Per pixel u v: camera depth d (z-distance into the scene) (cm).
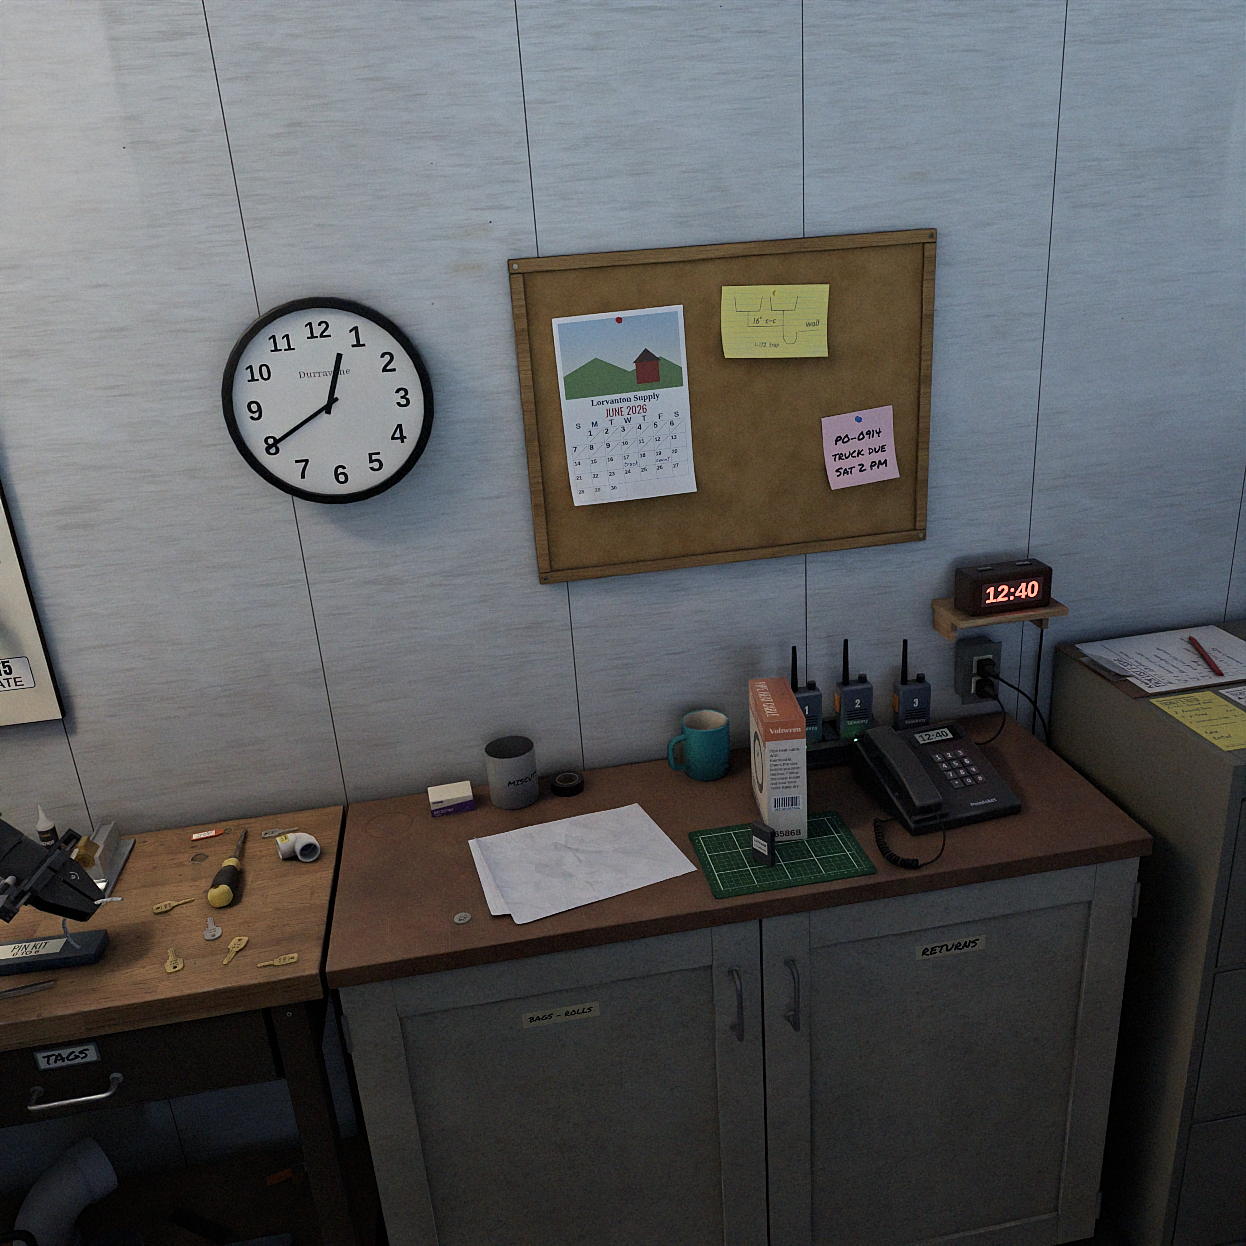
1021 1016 168.4
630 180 157.0
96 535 161.1
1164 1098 179.0
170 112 144.1
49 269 148.0
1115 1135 195.7
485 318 160.1
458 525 170.1
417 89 148.2
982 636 193.6
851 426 174.4
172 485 160.5
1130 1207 193.6
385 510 167.3
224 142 146.4
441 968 144.4
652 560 176.0
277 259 152.5
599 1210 167.0
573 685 182.9
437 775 184.3
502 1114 157.2
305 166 149.1
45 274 148.1
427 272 156.5
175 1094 146.3
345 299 153.7
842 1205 175.8
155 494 160.5
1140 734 173.3
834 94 157.8
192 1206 189.5
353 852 167.8
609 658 182.4
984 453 181.5
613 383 165.3
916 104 160.3
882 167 162.6
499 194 154.6
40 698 166.5
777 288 164.7
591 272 159.3
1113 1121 195.8
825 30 154.7
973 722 195.2
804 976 157.2
